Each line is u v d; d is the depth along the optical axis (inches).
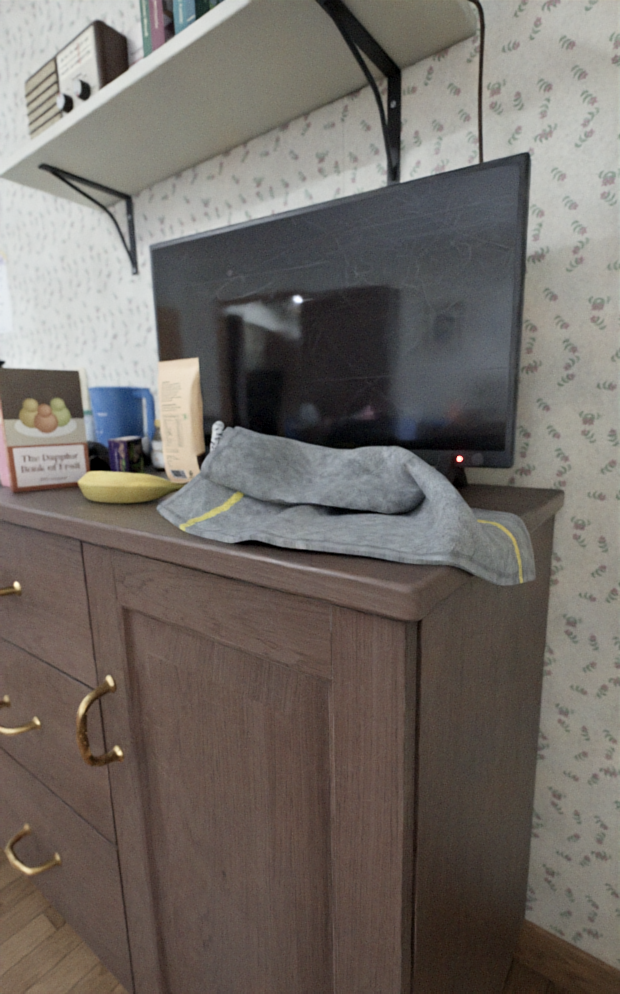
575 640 27.54
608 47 22.35
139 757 22.37
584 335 24.80
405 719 13.22
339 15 23.69
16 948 34.12
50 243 51.67
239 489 18.75
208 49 25.93
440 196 22.29
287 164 33.24
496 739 20.92
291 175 33.20
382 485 19.29
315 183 32.24
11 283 57.92
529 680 25.14
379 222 23.76
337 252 25.01
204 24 24.71
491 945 24.16
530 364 26.49
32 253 54.08
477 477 29.23
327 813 15.98
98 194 42.45
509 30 24.47
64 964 33.06
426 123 27.53
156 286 30.88
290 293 26.65
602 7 22.23
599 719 27.50
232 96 29.79
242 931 19.62
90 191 41.86
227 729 17.94
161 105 30.51
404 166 28.65
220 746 18.37
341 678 14.23
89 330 50.18
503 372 22.39
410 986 15.77
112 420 39.25
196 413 25.76
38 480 29.04
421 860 15.03
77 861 28.45
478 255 22.00
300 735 15.87
